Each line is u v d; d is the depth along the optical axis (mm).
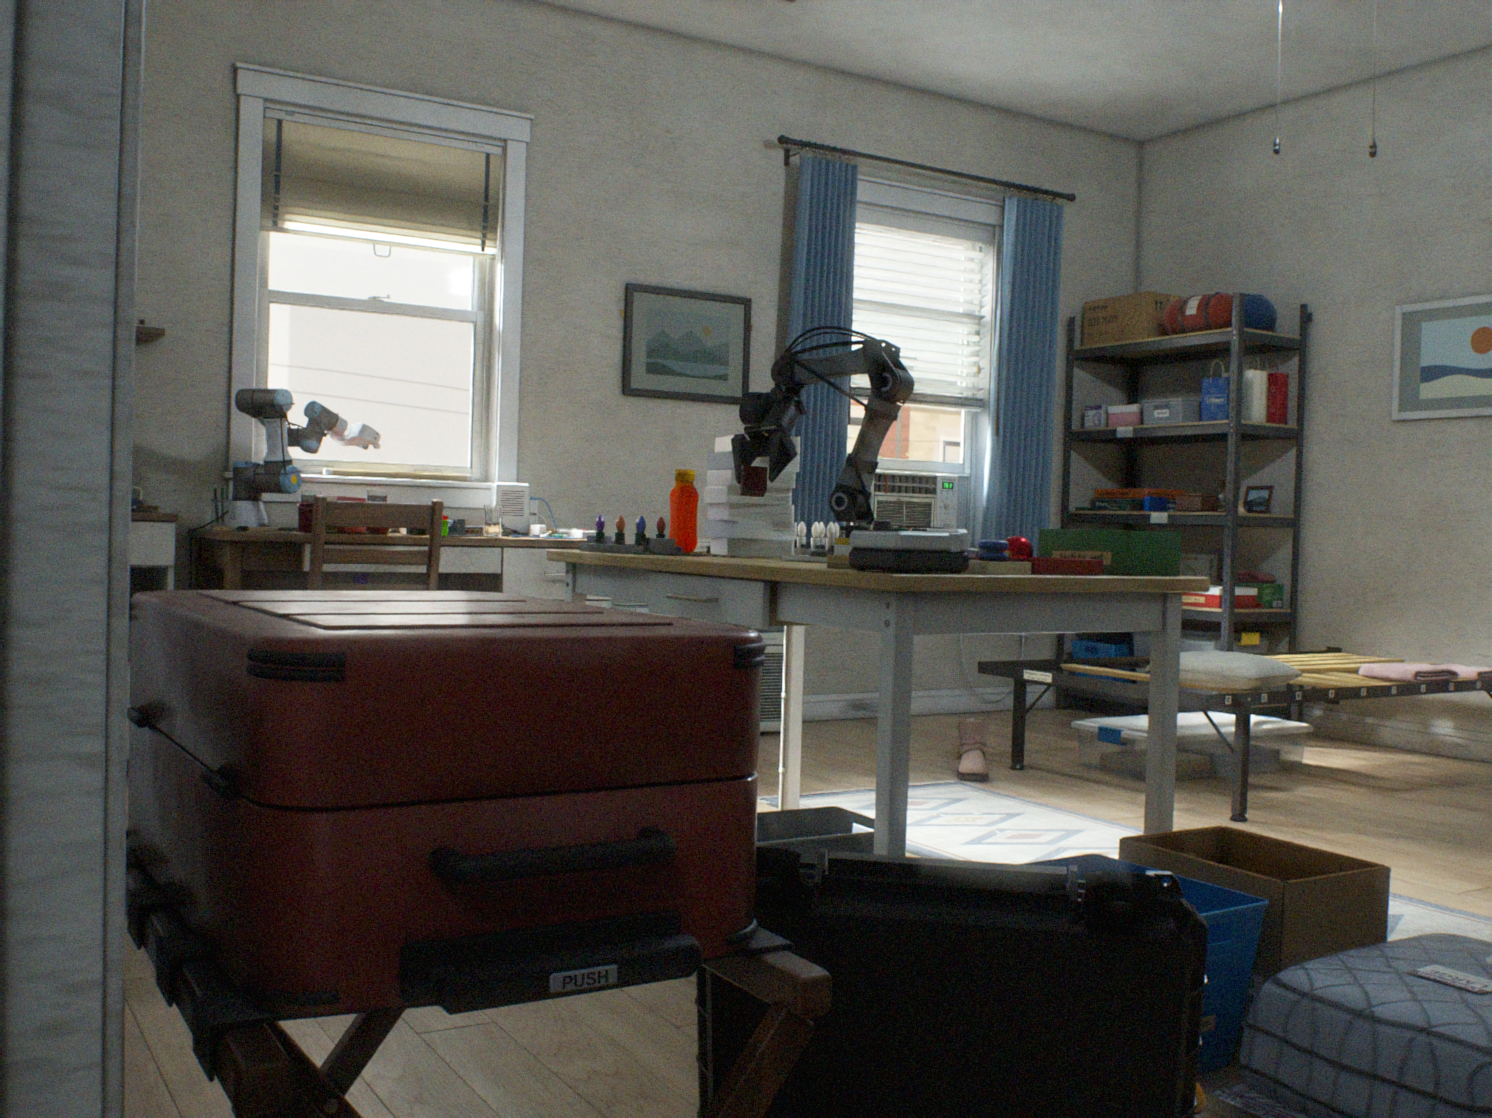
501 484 5061
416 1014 2304
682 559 2893
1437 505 5535
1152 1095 1256
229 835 877
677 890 943
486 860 832
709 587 2823
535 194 5294
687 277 5638
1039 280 6404
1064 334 6682
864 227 6216
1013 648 6585
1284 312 6168
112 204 624
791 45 5668
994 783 4631
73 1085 627
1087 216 6734
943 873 1284
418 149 5071
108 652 634
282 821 817
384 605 1099
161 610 1085
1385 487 5734
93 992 630
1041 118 6554
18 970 614
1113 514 6388
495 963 830
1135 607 2634
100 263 622
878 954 1276
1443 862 3622
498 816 873
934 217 6262
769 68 5799
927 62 5822
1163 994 1233
